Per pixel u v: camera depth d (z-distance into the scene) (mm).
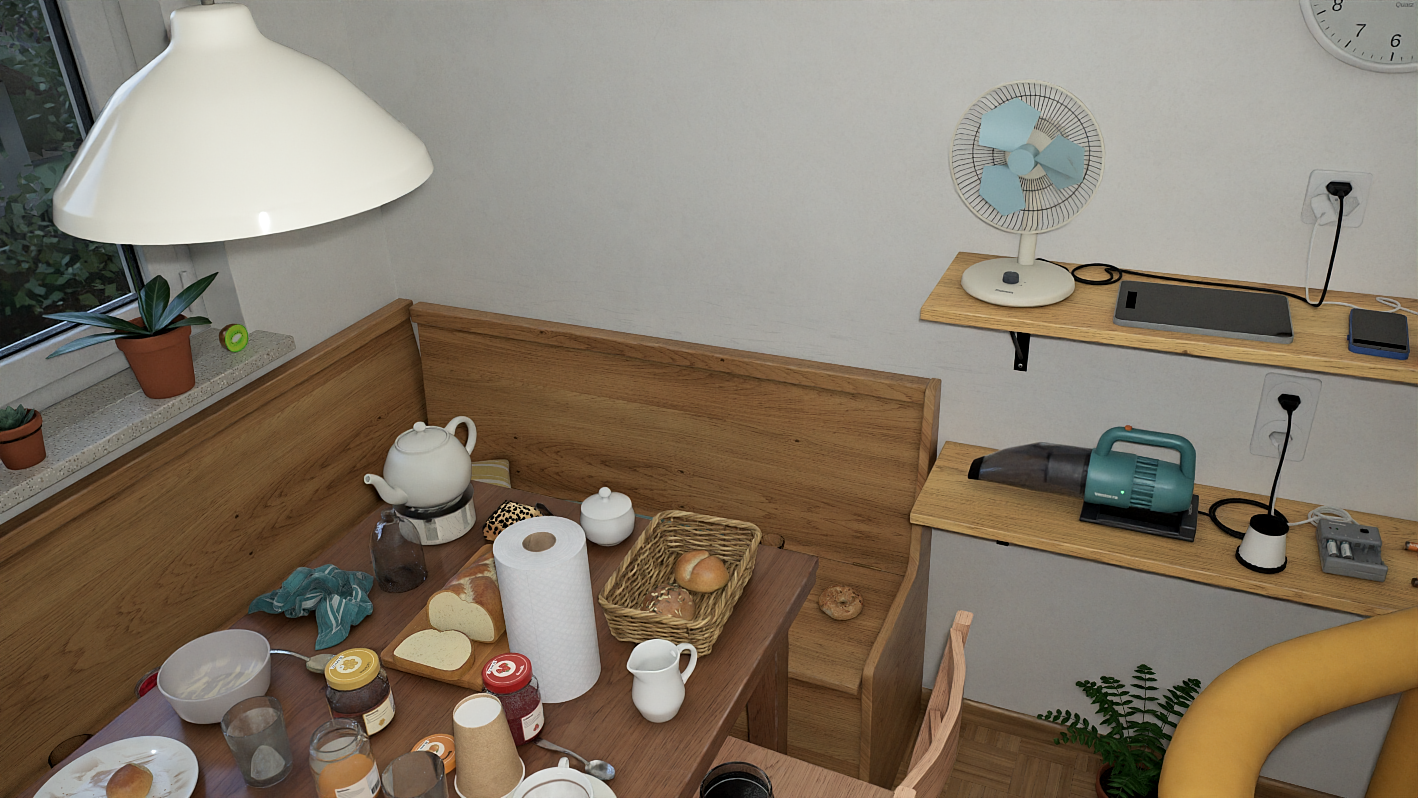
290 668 1582
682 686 1450
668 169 2137
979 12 1768
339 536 2413
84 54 1867
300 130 973
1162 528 1825
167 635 2040
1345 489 1867
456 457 1811
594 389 2409
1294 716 1058
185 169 933
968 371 2063
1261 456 1902
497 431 2572
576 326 2378
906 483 2168
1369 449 1821
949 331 2042
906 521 2198
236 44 993
